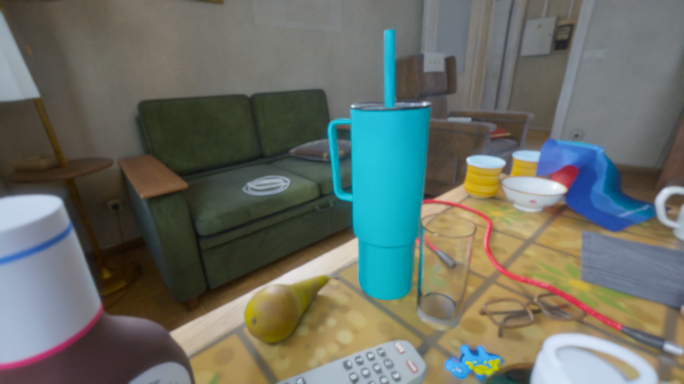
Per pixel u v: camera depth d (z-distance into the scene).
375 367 0.284
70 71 1.467
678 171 2.214
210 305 1.332
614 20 2.615
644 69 2.558
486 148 1.832
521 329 0.343
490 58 4.985
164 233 1.113
